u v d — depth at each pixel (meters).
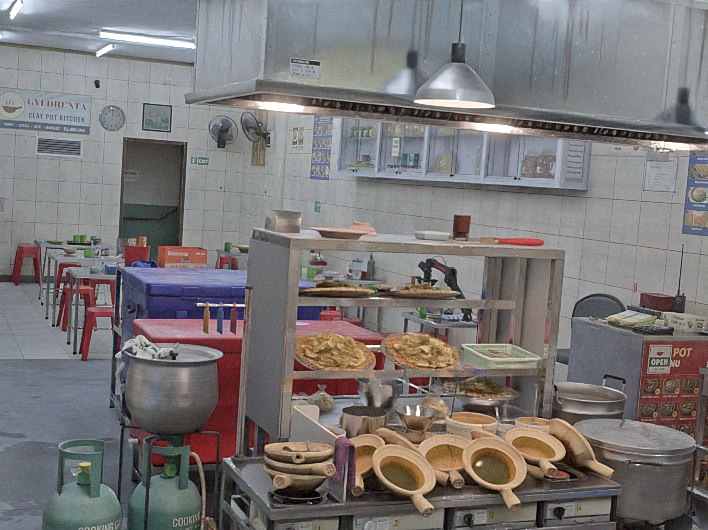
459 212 9.074
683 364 5.909
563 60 3.129
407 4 2.903
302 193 12.868
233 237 15.402
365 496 3.302
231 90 2.953
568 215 7.535
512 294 4.629
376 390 4.268
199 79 3.410
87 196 14.483
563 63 3.130
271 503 3.166
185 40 12.088
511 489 3.493
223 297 6.151
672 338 5.861
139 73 14.582
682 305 6.240
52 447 6.199
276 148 13.692
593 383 6.191
